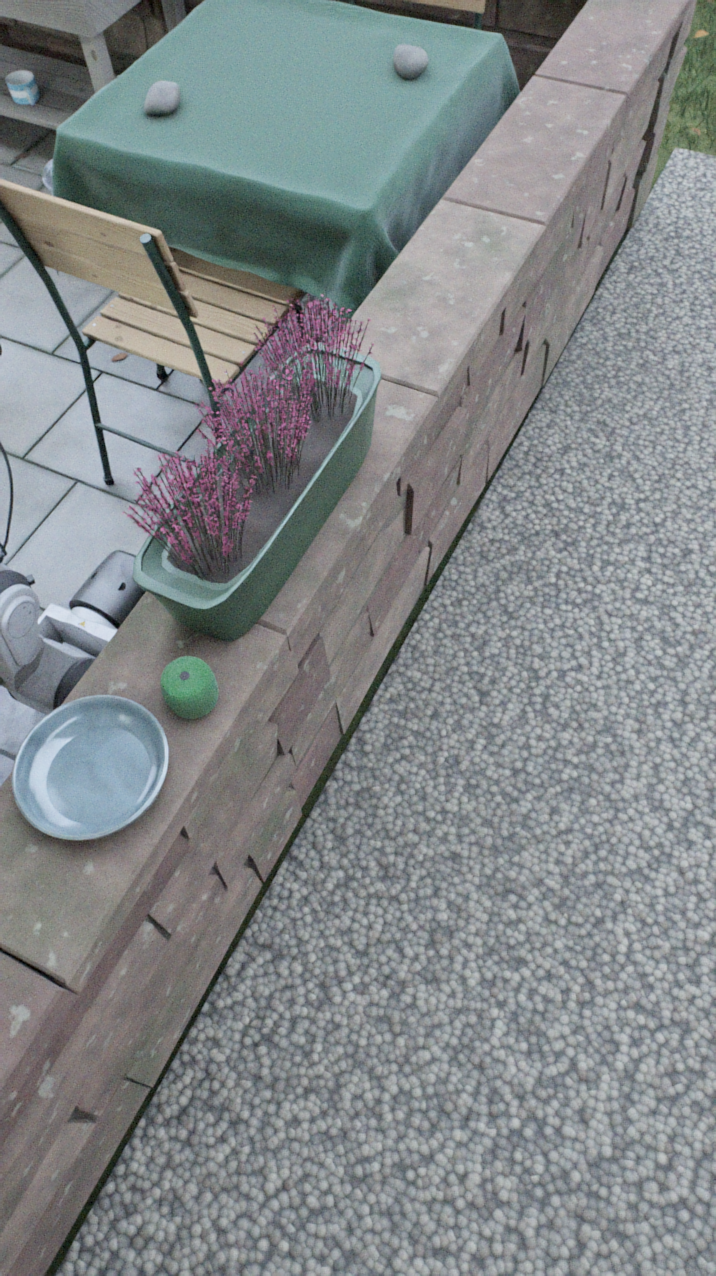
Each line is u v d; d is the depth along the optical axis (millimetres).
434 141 1966
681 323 2728
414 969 1744
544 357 2465
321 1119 1609
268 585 1290
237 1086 1643
